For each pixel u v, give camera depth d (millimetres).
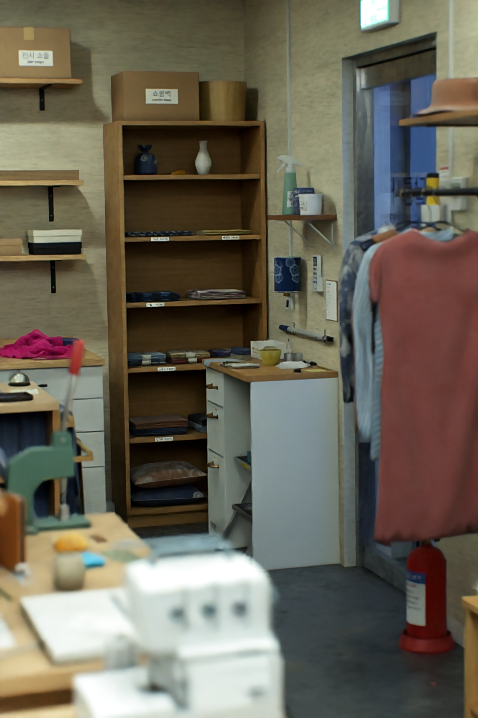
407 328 4387
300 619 5432
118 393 7034
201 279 7320
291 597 5737
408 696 4568
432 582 4989
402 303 4371
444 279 4405
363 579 5996
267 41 6918
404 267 4357
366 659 4944
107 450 7286
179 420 7061
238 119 7031
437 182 5023
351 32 5854
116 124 6798
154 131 7173
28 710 2451
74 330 7175
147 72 6828
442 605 5017
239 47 7280
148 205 7201
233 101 6994
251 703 2190
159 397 7317
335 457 6213
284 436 6134
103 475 6715
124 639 2346
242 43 7282
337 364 6185
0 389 5406
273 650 2213
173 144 7208
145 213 7201
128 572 2263
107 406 7263
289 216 6162
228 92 6975
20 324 7093
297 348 6690
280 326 6815
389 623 5363
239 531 6577
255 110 7152
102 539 3359
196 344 7346
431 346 4406
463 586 5058
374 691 4620
